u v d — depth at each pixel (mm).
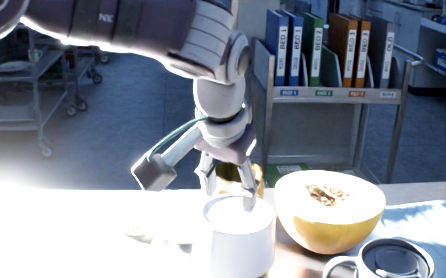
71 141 3111
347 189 639
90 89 4257
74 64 3531
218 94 370
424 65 4314
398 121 1900
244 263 541
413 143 3255
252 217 565
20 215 699
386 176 2011
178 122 3504
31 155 2879
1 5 225
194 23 290
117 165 2794
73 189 2495
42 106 3113
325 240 572
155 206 747
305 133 2439
